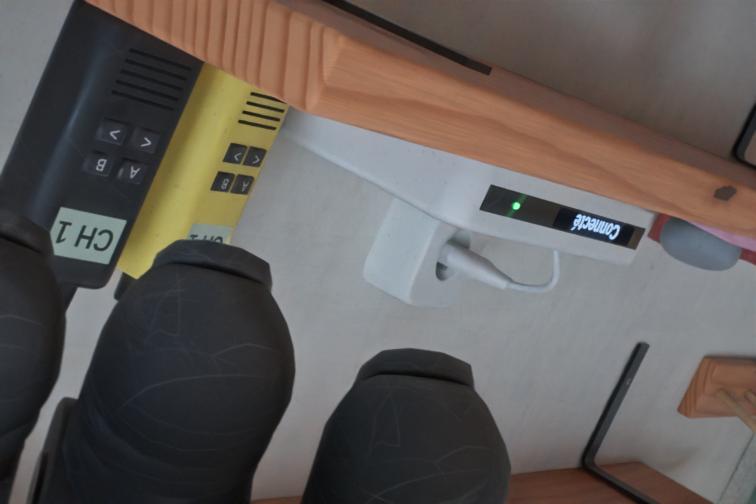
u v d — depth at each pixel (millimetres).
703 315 1724
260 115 728
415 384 112
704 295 1697
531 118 675
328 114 555
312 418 1140
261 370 108
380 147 794
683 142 1406
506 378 1380
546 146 698
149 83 643
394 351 115
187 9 571
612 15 1230
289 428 1120
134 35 627
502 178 782
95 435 111
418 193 779
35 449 901
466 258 1093
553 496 1471
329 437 112
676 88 1391
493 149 661
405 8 998
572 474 1581
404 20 1004
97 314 891
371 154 796
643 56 1308
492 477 110
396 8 991
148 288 110
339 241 1061
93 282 668
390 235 1092
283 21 551
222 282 110
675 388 1760
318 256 1048
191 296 108
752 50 1493
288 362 111
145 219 719
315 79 543
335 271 1074
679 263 1593
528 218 817
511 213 802
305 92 544
